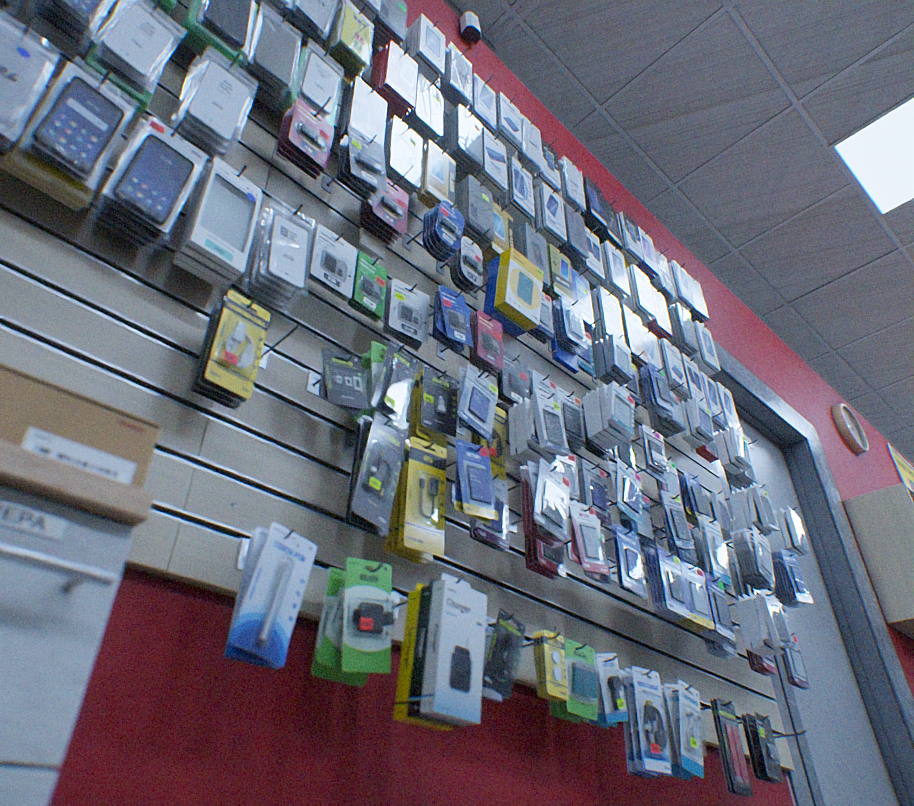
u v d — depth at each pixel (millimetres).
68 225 1067
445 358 1592
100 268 1072
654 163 3529
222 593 1007
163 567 946
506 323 1643
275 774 959
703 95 3255
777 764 1665
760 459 3142
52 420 684
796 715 2070
